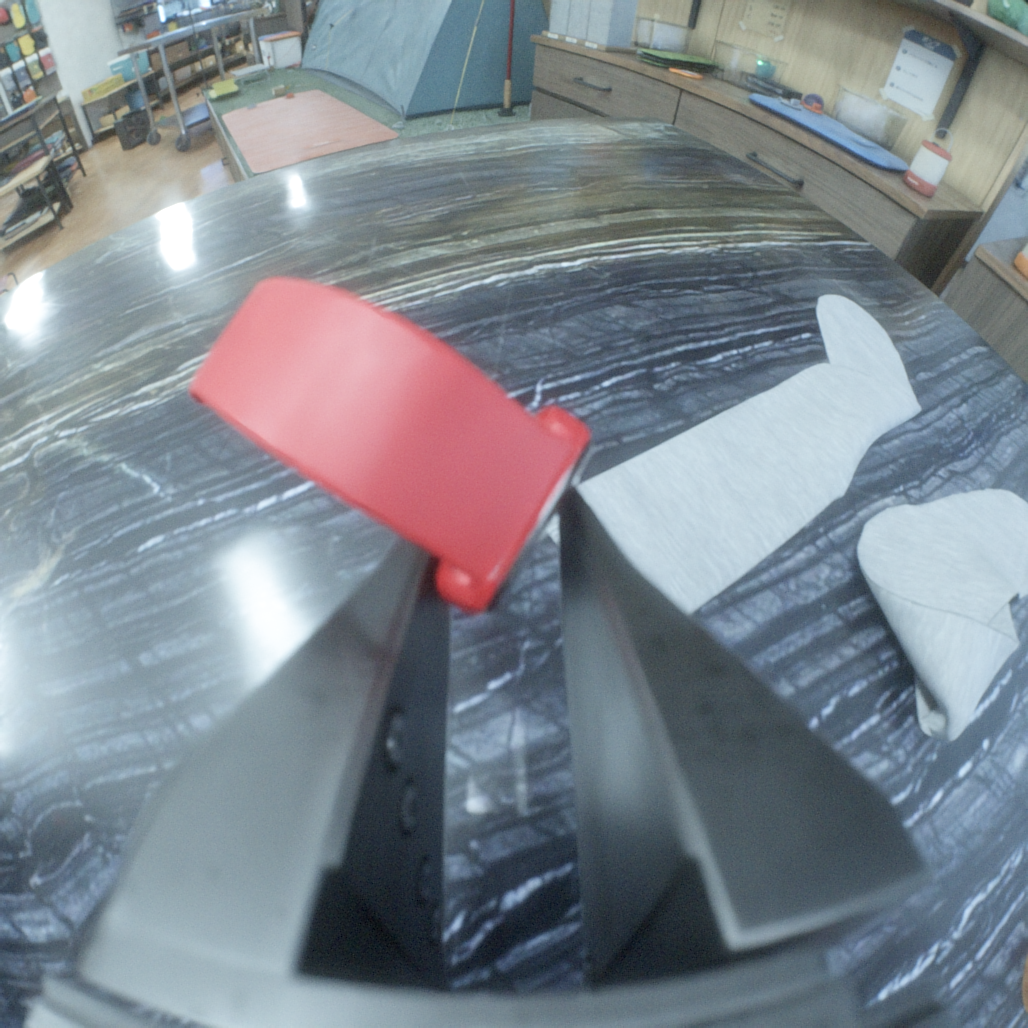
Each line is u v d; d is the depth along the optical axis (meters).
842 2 0.672
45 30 1.889
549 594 0.162
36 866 0.097
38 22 1.779
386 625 0.057
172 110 3.496
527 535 0.068
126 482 0.175
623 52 0.984
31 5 1.580
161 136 2.911
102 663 0.137
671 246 0.284
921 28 0.565
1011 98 0.500
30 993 0.071
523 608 0.159
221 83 1.793
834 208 0.740
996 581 0.156
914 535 0.179
